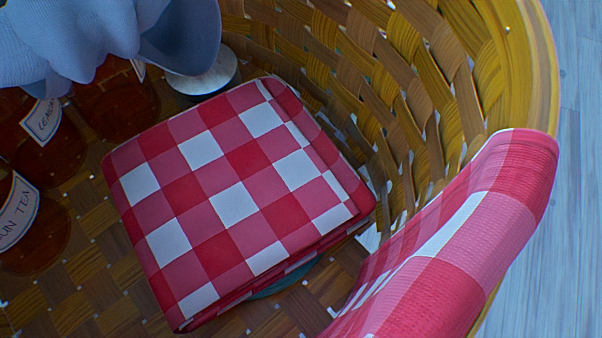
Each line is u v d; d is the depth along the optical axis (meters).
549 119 0.160
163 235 0.359
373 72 0.387
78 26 0.183
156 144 0.401
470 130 0.254
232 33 0.523
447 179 0.278
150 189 0.379
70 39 0.180
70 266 0.411
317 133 0.418
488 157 0.158
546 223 0.896
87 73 0.197
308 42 0.452
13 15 0.172
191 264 0.346
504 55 0.209
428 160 0.325
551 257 0.857
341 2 0.375
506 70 0.206
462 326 0.118
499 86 0.221
